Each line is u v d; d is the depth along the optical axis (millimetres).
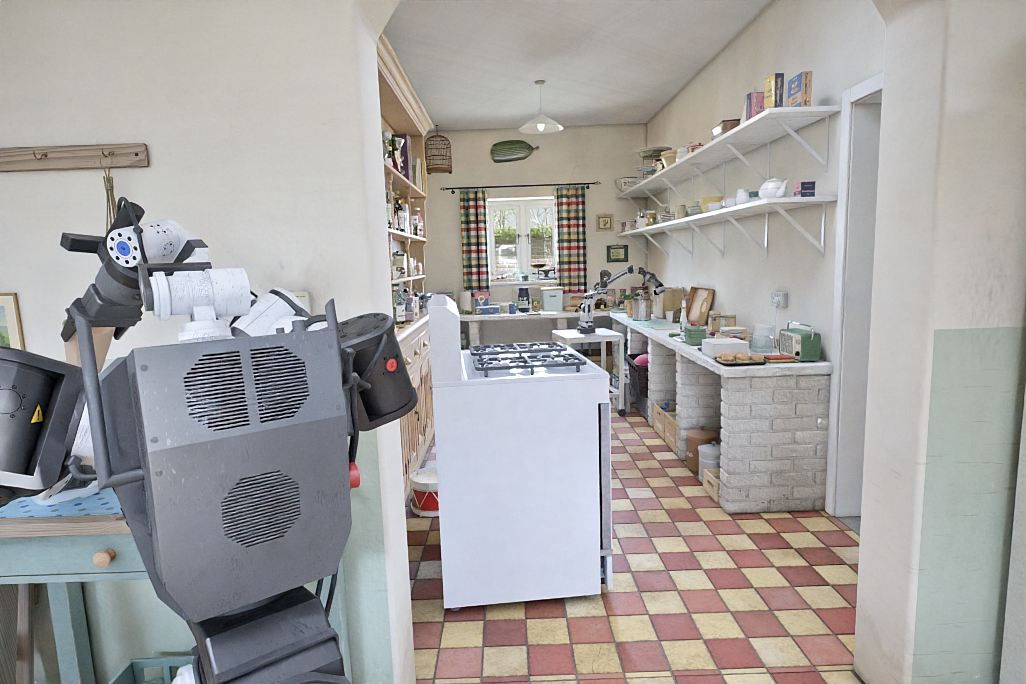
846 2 2744
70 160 1418
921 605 1603
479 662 2002
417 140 5386
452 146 6592
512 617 2248
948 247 1470
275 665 646
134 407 631
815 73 3035
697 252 4996
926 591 1597
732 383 2969
